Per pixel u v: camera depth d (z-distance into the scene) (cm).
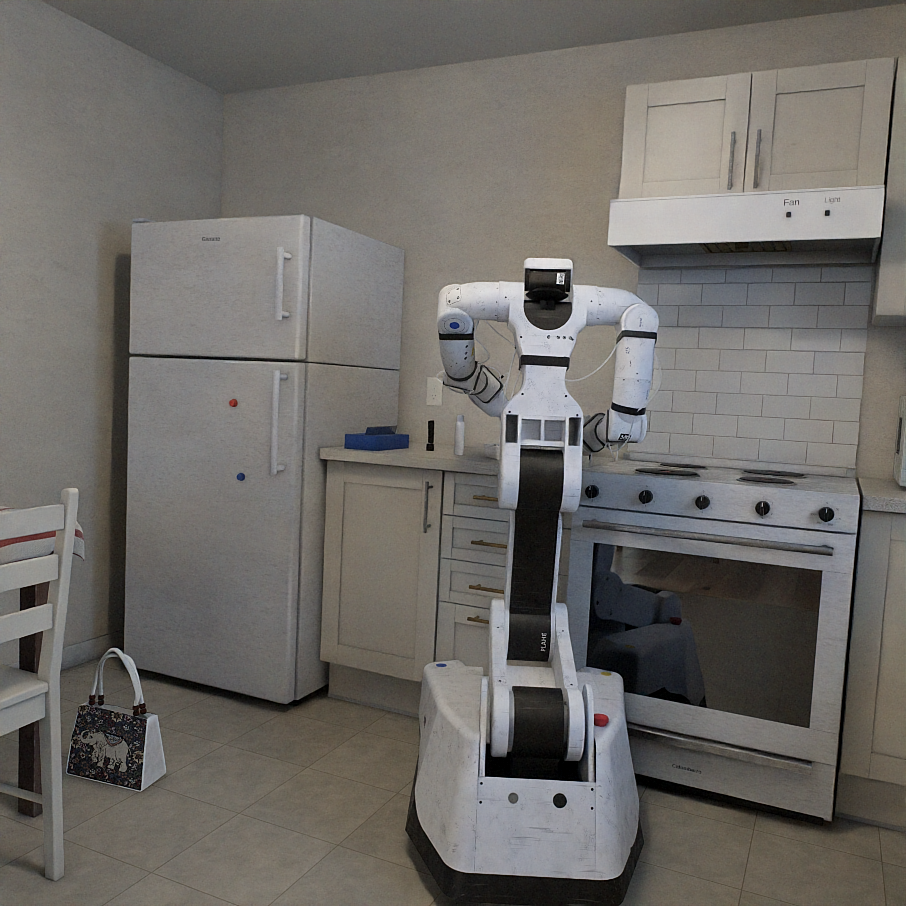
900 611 215.8
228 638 288.4
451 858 176.3
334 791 230.2
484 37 297.6
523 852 175.1
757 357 280.3
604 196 300.5
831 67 237.8
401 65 327.1
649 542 232.9
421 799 195.0
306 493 280.7
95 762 229.7
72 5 287.7
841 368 269.6
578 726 179.1
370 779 238.2
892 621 216.7
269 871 191.1
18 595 294.9
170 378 293.7
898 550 215.2
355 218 344.8
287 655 278.5
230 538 285.9
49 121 291.7
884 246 234.4
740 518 222.8
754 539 215.8
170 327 292.5
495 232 318.9
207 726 269.2
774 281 276.8
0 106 274.7
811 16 269.1
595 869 174.4
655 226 250.1
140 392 300.0
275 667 280.5
